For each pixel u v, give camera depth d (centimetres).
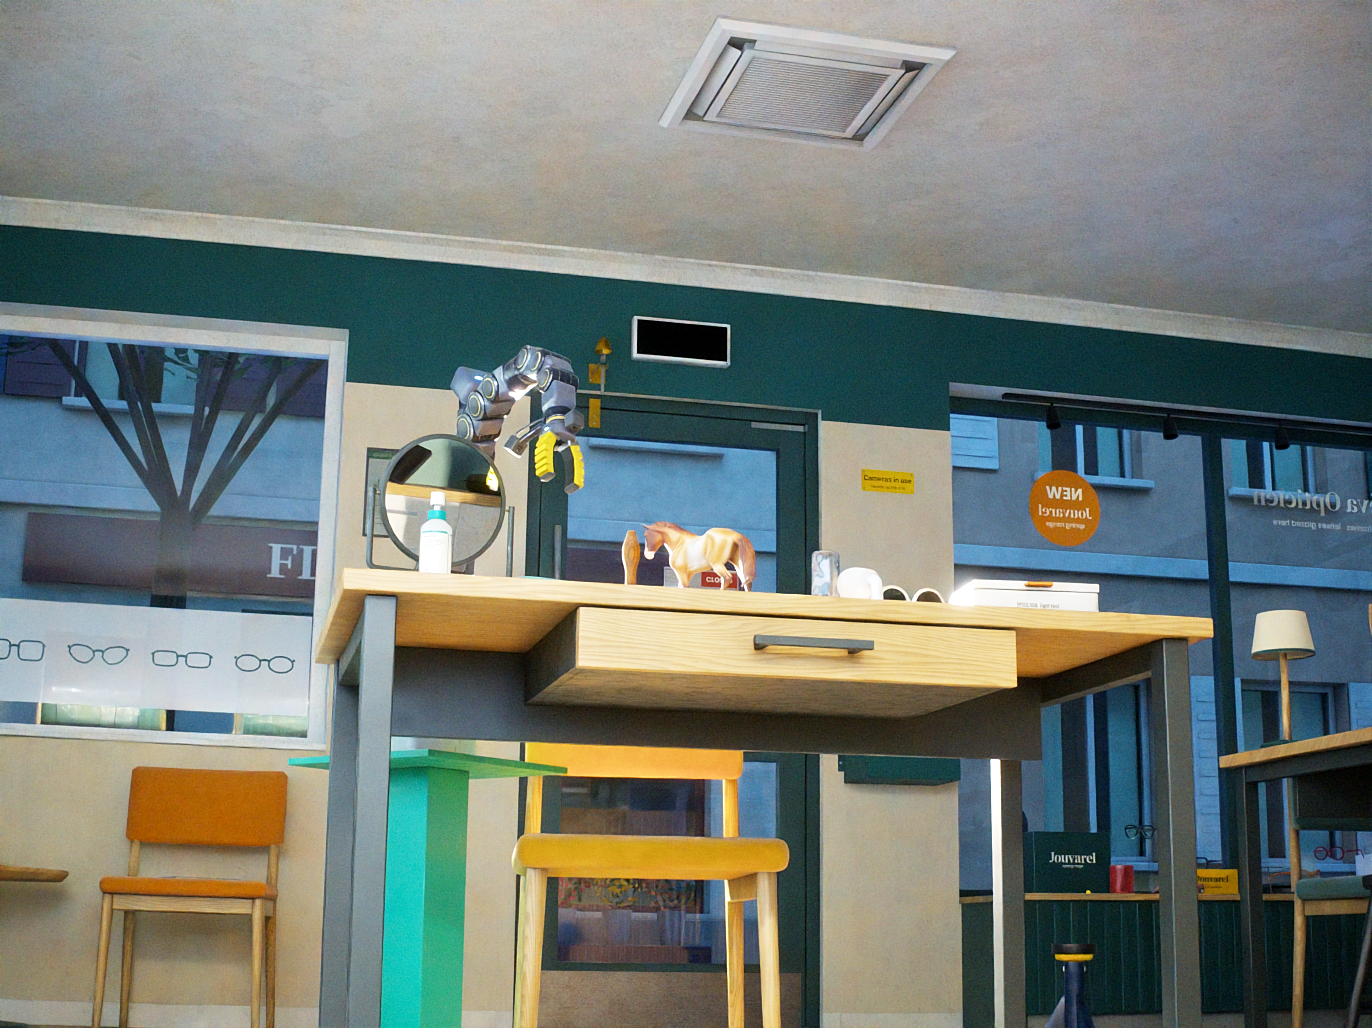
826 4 477.6
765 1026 289.7
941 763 621.8
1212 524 712.4
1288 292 679.1
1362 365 727.1
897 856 635.2
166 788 571.3
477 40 499.8
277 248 632.2
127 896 519.4
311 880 587.5
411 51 506.3
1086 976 585.6
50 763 576.4
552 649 252.0
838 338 674.3
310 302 630.7
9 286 607.3
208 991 572.1
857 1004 620.0
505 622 249.0
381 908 221.6
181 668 608.1
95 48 503.7
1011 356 689.5
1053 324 697.0
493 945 596.3
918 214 615.4
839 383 670.3
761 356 665.5
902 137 556.6
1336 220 610.2
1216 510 713.6
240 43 501.5
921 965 628.4
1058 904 588.3
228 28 492.9
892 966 625.9
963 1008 625.9
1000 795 304.5
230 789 574.3
